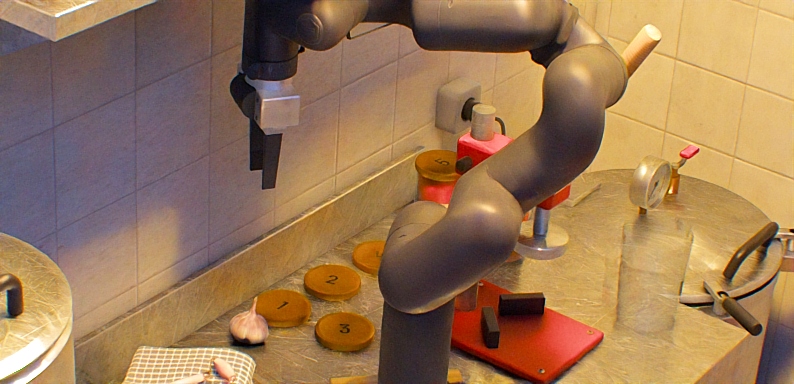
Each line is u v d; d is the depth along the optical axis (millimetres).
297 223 2704
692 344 2627
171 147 2413
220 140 2499
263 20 2271
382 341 2334
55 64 2167
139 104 2326
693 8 3193
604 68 2135
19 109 2141
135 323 2452
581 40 2226
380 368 2355
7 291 1681
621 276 2907
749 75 3169
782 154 3183
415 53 2848
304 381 2483
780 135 3172
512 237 2136
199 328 2585
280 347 2555
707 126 3264
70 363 1737
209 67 2422
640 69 3313
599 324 2662
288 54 2304
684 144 3310
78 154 2259
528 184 2168
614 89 2163
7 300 1687
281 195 2672
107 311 2418
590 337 2603
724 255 2973
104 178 2318
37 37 1933
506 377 2523
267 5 2258
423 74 2891
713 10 3168
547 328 2617
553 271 2791
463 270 2152
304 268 2753
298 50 2337
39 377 1661
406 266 2164
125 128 2319
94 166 2293
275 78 2312
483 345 2567
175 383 2311
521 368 2520
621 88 2201
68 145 2238
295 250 2725
